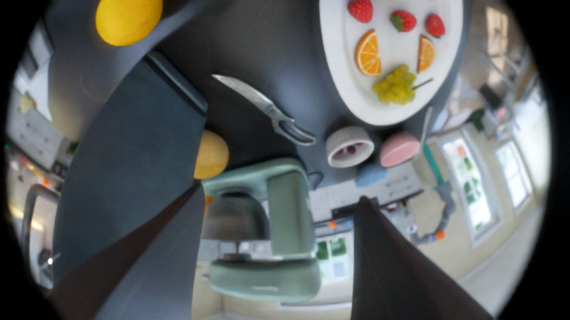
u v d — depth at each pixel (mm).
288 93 242
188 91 191
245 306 2037
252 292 278
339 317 1475
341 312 1512
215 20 136
